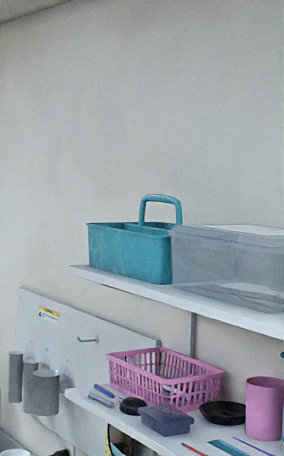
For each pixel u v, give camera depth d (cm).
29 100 264.6
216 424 162.3
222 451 147.4
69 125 240.3
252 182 168.7
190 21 186.7
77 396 178.2
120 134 214.8
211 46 180.0
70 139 239.9
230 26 174.1
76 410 236.0
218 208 178.8
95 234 177.3
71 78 238.6
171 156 194.3
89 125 229.6
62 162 244.7
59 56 245.2
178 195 192.1
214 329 180.8
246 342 171.3
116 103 216.3
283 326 121.6
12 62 276.2
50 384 234.0
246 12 169.4
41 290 259.2
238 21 171.7
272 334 122.4
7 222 282.4
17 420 277.8
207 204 182.3
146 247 159.5
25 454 255.3
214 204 180.0
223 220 177.4
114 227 184.8
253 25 167.6
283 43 159.9
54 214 250.1
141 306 207.2
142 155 205.6
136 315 209.4
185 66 188.7
